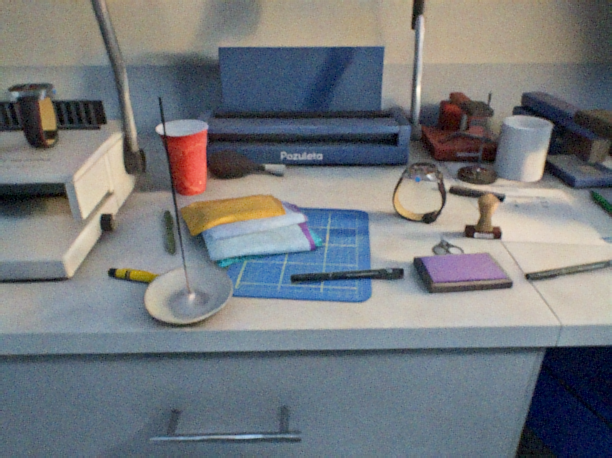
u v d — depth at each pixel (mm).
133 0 996
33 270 579
